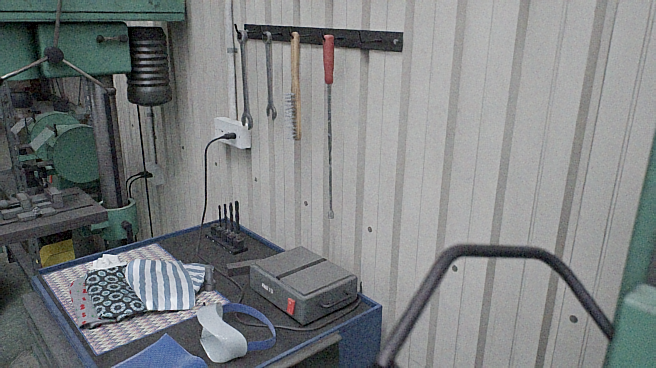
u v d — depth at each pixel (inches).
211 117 68.75
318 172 53.67
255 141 61.71
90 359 41.28
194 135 74.65
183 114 75.05
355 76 46.69
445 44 38.78
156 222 92.15
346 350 46.33
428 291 14.92
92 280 49.02
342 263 53.72
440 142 40.99
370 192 48.31
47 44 57.26
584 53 31.41
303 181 56.00
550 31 32.69
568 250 35.50
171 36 73.75
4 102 92.37
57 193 63.67
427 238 44.10
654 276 18.08
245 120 59.27
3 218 60.32
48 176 88.86
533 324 37.95
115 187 68.08
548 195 35.04
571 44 31.88
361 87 46.65
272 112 58.67
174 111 77.13
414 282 46.37
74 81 112.55
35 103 111.63
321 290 45.94
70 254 112.80
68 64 57.67
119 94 93.16
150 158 88.16
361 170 49.26
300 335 44.44
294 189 57.60
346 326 45.46
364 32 44.46
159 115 81.61
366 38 44.42
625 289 19.26
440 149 41.13
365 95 46.99
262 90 58.39
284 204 59.78
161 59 67.13
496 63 35.95
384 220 47.65
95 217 63.10
